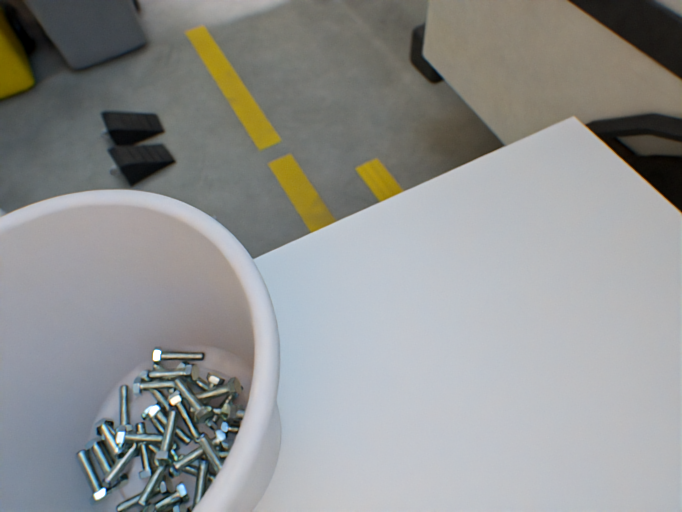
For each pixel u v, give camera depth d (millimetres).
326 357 588
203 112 2033
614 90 957
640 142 1043
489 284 625
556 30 1018
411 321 605
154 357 557
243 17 2361
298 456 532
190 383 575
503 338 587
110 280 458
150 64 2219
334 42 2219
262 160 1875
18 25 2183
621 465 509
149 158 1838
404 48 2168
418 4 2331
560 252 643
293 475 523
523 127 1249
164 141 1960
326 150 1881
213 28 2330
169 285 474
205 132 1972
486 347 583
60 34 2034
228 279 378
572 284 618
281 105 2026
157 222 385
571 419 535
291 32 2277
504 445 525
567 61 1029
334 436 541
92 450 518
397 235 671
